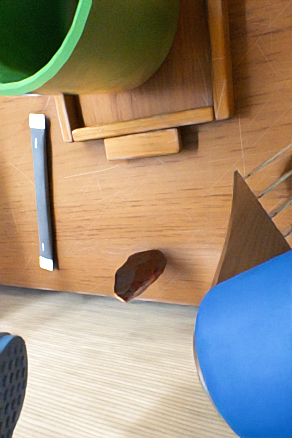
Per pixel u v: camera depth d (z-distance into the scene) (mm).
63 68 89
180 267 196
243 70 147
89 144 195
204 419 136
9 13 129
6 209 245
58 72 90
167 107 161
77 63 92
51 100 196
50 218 225
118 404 151
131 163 187
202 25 143
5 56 122
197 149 168
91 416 146
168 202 185
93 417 146
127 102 170
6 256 263
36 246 244
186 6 143
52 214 226
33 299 268
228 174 165
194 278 194
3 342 87
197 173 172
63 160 207
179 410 143
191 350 179
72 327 219
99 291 231
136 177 188
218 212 174
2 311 256
